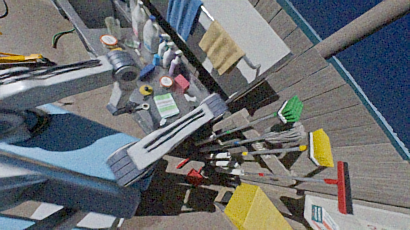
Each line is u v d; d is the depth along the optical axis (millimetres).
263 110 972
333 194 910
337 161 704
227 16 640
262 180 1502
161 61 1140
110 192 289
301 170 1009
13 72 219
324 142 544
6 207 182
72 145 338
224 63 699
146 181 393
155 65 1082
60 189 247
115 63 326
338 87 590
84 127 369
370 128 577
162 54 1067
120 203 286
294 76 701
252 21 574
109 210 271
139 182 382
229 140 1546
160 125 842
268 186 1203
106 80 341
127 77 366
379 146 585
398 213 521
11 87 216
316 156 516
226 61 683
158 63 1081
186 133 329
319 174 912
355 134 632
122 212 281
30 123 312
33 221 330
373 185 688
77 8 1099
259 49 620
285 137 617
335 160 773
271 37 556
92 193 269
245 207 1138
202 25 775
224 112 371
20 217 326
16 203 196
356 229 706
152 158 286
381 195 685
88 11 1172
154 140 288
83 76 286
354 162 703
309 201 834
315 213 773
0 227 298
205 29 776
